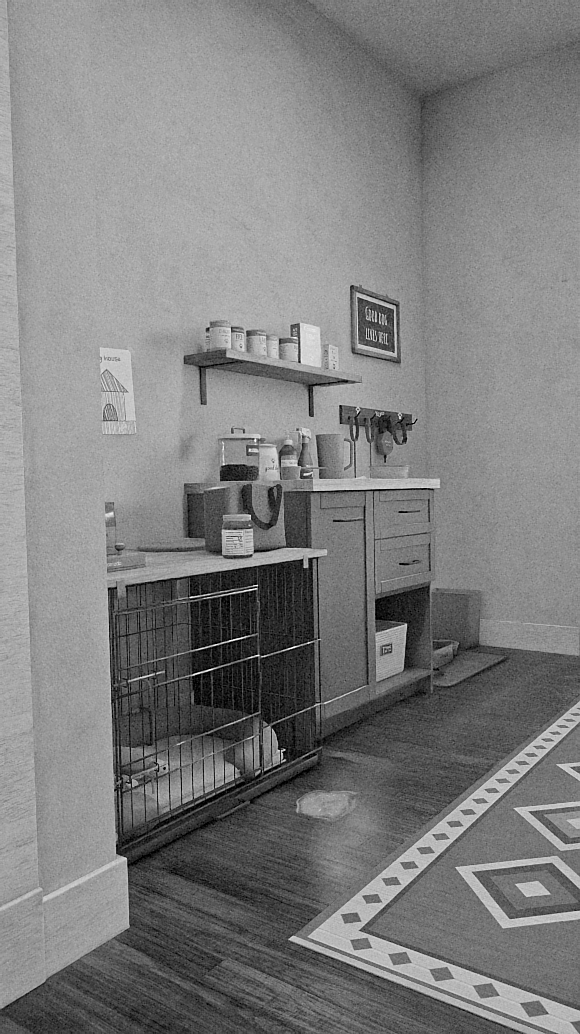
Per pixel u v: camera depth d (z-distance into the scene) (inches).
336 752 99.69
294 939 58.22
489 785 87.24
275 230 126.52
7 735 51.75
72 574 56.92
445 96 164.55
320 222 137.05
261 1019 49.73
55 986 53.53
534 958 55.25
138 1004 51.45
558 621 155.34
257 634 83.80
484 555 164.01
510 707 118.08
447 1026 48.71
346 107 143.77
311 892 65.24
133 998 52.08
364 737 105.43
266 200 124.56
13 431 51.99
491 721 111.30
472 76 159.50
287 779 89.31
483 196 160.59
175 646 108.50
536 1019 48.95
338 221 141.78
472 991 51.80
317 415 136.63
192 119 110.67
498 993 51.54
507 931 58.66
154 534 105.14
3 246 51.31
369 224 150.73
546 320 154.05
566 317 151.72
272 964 55.47
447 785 87.89
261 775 84.96
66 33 56.22
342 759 97.07
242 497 88.88
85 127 57.65
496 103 158.07
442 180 165.82
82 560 57.64
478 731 106.91
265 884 66.73
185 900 64.41
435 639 164.15
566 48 149.43
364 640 108.79
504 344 159.36
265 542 90.95
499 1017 49.20
